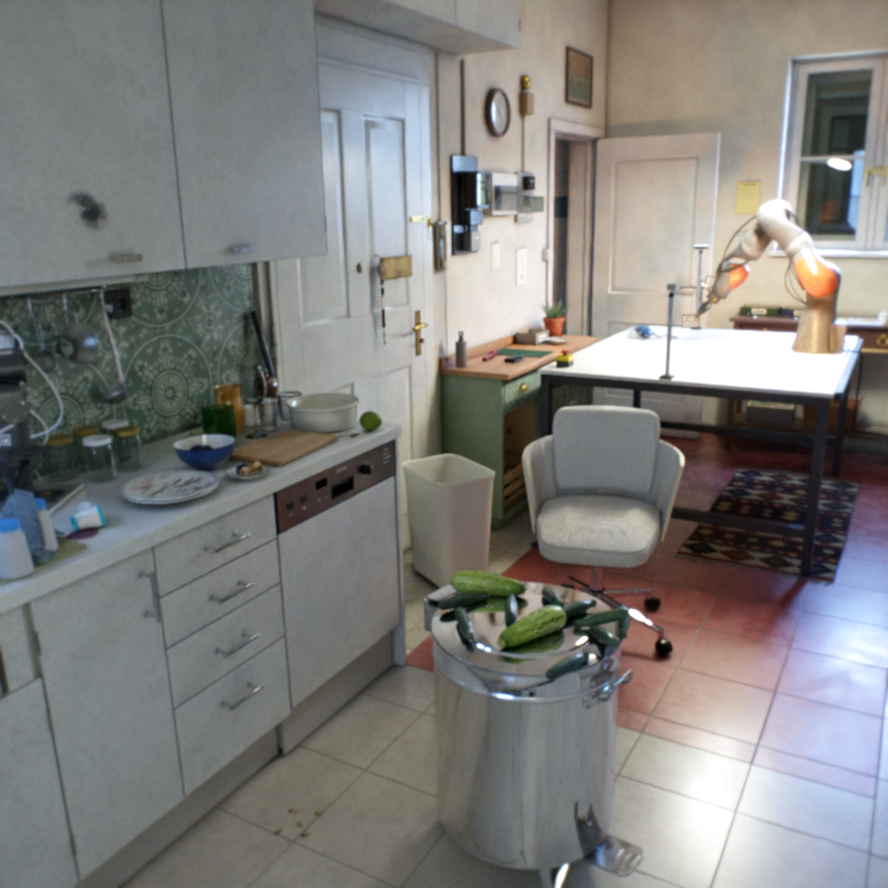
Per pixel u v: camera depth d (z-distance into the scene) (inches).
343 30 123.68
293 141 99.23
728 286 178.12
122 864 79.62
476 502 137.68
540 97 188.15
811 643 121.64
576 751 73.36
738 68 206.55
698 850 82.99
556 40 192.02
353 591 104.48
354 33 126.04
